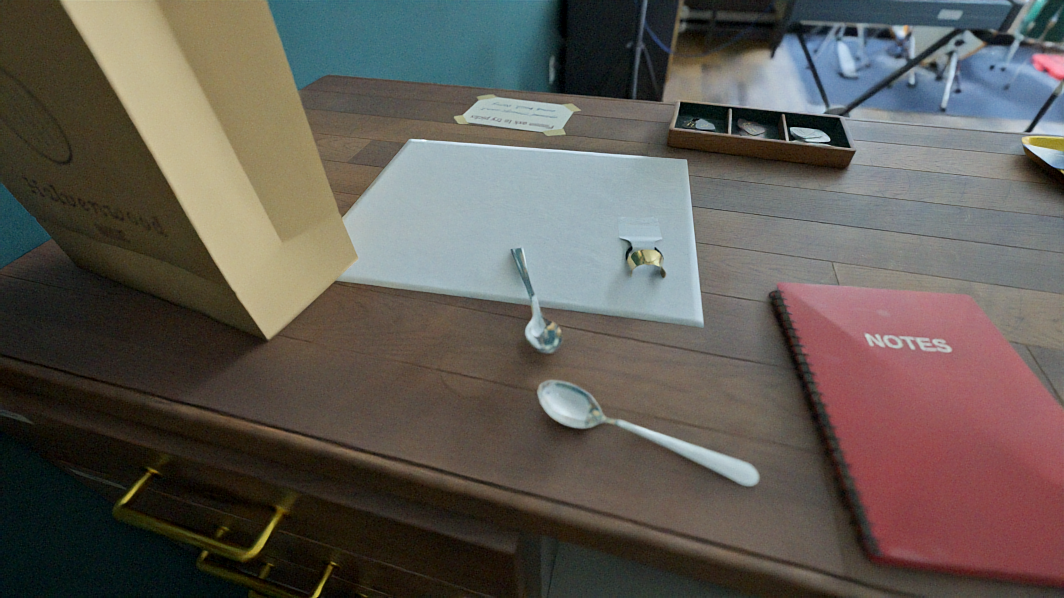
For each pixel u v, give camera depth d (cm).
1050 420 29.0
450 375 33.8
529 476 28.2
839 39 346.6
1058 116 282.3
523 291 40.0
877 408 29.8
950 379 31.3
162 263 35.4
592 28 237.6
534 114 67.0
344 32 84.4
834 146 53.4
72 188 32.8
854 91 316.6
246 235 33.0
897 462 27.2
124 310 39.2
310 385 33.3
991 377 31.4
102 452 39.4
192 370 34.5
